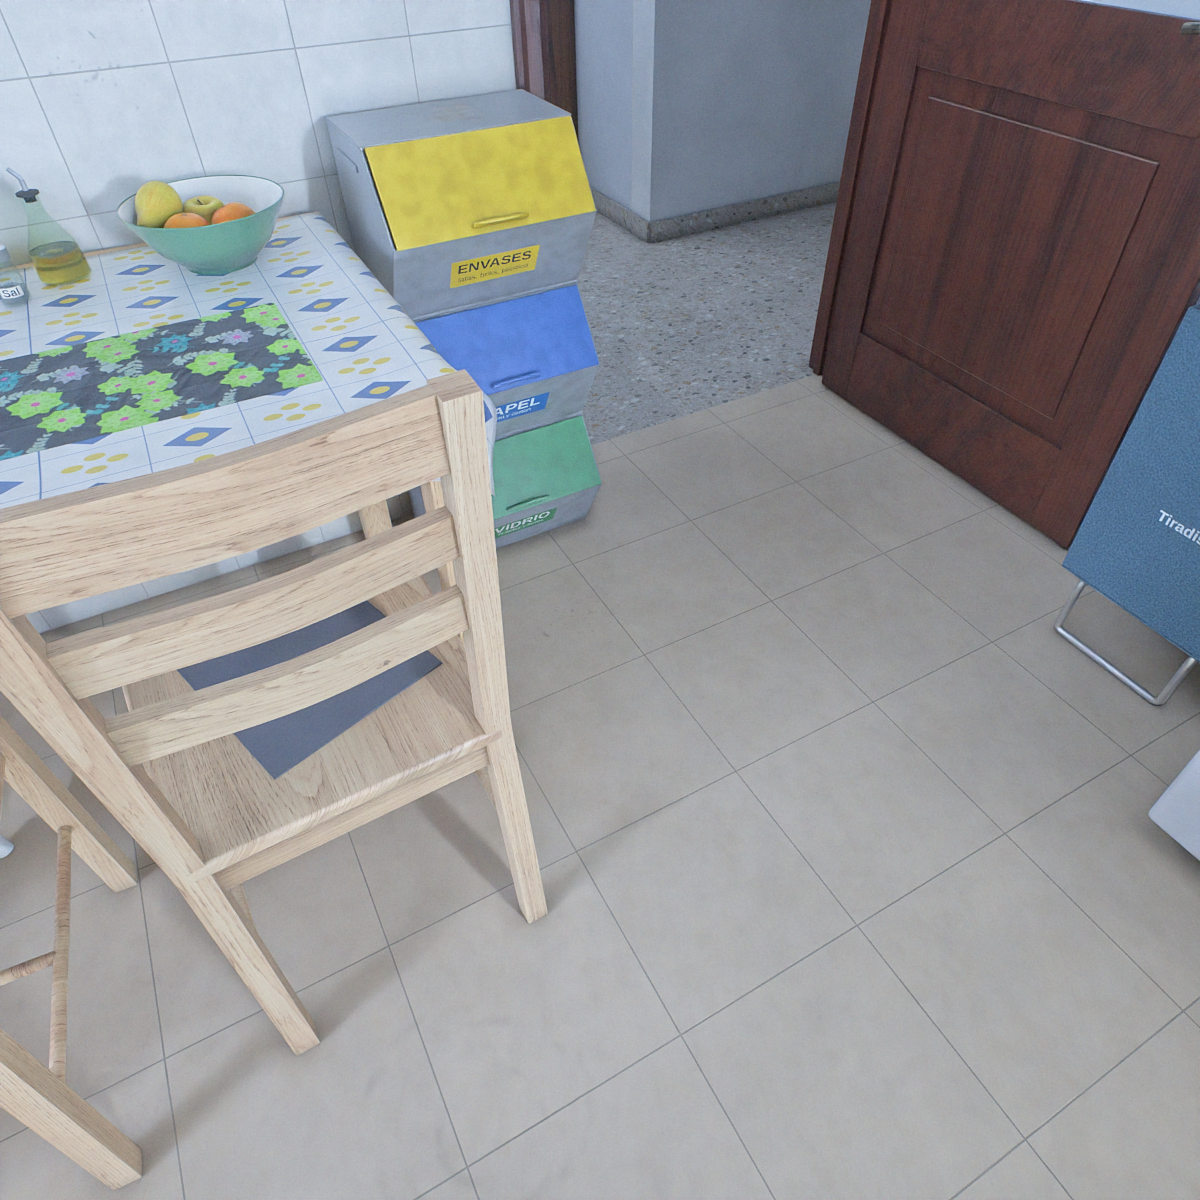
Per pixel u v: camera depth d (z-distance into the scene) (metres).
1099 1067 1.148
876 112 1.991
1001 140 1.739
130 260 1.362
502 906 1.326
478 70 1.534
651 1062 1.158
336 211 1.562
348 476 0.643
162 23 1.277
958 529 2.007
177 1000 1.226
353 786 0.963
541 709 1.617
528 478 1.810
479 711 0.998
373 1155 1.081
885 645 1.731
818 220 3.529
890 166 2.008
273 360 1.104
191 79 1.336
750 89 3.179
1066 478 1.874
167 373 1.081
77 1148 0.974
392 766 0.983
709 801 1.463
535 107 1.470
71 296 1.261
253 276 1.309
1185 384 1.354
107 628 0.652
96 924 1.312
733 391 2.496
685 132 3.156
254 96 1.391
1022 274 1.802
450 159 1.359
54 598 0.585
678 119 3.110
